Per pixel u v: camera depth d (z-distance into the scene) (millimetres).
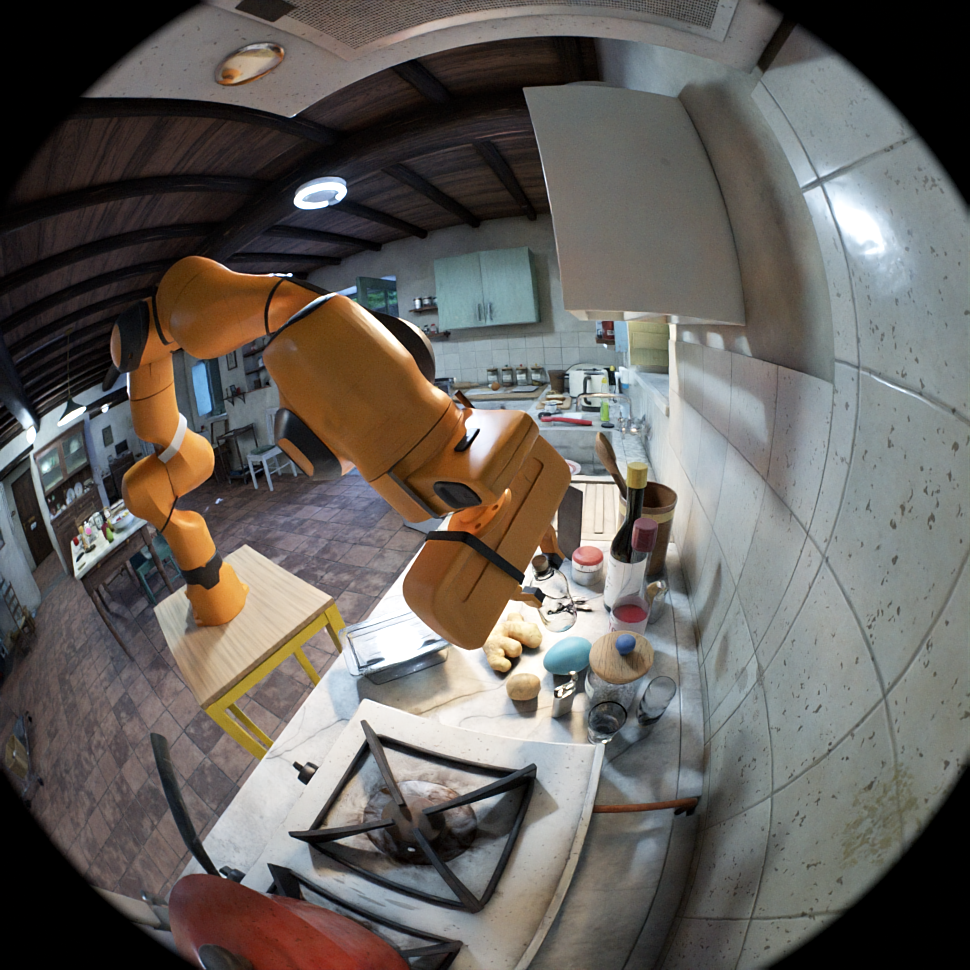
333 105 507
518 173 1489
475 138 805
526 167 1397
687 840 161
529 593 323
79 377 1561
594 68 353
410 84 493
